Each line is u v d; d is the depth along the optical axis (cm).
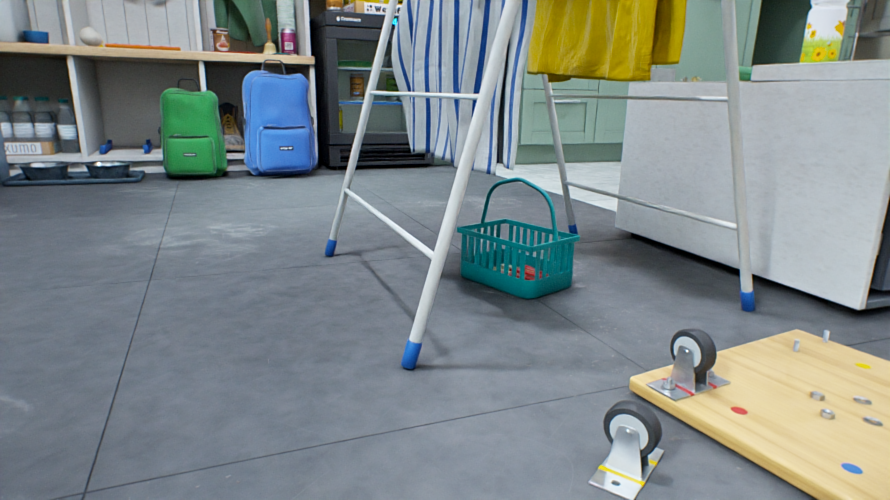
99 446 57.4
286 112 225.2
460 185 69.4
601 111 282.8
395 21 242.7
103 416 62.3
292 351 78.0
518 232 114.1
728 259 114.0
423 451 56.9
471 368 74.0
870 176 88.6
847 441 56.3
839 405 62.8
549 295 101.2
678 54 87.5
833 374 69.7
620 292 103.4
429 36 96.2
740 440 56.4
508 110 79.8
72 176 217.9
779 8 339.3
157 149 254.0
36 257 118.2
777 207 103.3
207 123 217.8
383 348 79.3
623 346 81.3
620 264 120.3
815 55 116.1
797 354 74.8
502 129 86.5
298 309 92.8
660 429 52.7
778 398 63.9
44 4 243.4
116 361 74.6
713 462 56.2
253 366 73.7
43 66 248.4
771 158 103.6
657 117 128.9
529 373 73.0
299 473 53.4
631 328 87.6
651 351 80.0
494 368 74.2
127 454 56.0
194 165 214.4
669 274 114.2
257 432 59.7
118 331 83.6
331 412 63.5
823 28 114.4
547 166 277.5
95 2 249.2
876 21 372.2
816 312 95.7
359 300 97.2
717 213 115.6
